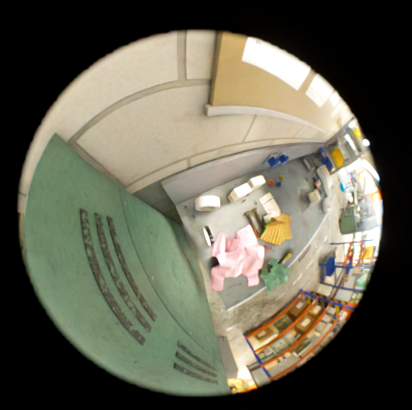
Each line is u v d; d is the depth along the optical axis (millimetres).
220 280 479
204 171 357
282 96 103
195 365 67
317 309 529
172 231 698
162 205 521
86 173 109
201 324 263
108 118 81
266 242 535
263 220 559
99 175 148
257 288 480
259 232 545
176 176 329
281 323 856
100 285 72
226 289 479
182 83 83
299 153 587
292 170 655
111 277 98
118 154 155
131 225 222
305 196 615
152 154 208
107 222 142
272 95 107
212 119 179
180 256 576
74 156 76
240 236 532
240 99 124
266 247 499
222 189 584
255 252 464
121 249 152
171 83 78
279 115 170
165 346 81
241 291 476
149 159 217
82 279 53
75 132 55
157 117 130
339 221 1495
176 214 820
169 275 298
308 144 450
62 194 56
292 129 271
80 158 91
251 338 912
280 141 360
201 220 546
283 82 60
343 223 1355
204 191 557
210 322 357
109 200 167
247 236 522
